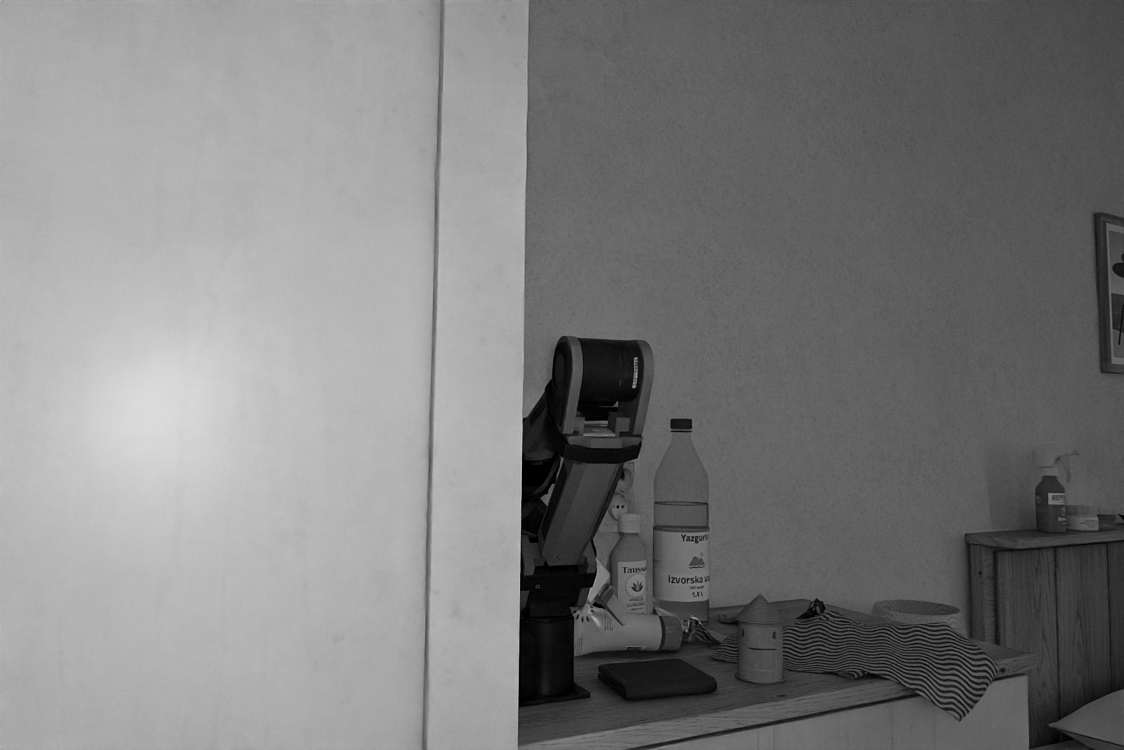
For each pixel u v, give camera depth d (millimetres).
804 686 940
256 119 542
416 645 567
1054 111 1965
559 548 847
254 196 538
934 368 1702
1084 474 1920
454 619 573
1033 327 1867
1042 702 1708
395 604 563
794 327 1532
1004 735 1063
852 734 941
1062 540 1663
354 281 565
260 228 539
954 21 1812
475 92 607
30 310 476
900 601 1511
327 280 556
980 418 1759
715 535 1417
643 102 1409
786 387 1513
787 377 1516
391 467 568
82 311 488
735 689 927
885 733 965
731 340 1461
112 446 491
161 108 516
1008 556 1687
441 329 583
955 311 1745
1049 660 1727
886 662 1003
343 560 549
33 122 483
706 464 1418
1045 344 1883
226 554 516
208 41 531
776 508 1483
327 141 563
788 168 1552
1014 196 1868
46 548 472
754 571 1450
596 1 1379
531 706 859
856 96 1651
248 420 527
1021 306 1852
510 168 616
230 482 520
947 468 1700
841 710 939
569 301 1316
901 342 1662
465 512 582
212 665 508
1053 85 1970
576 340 750
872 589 1579
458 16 605
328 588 543
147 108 512
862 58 1667
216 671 508
